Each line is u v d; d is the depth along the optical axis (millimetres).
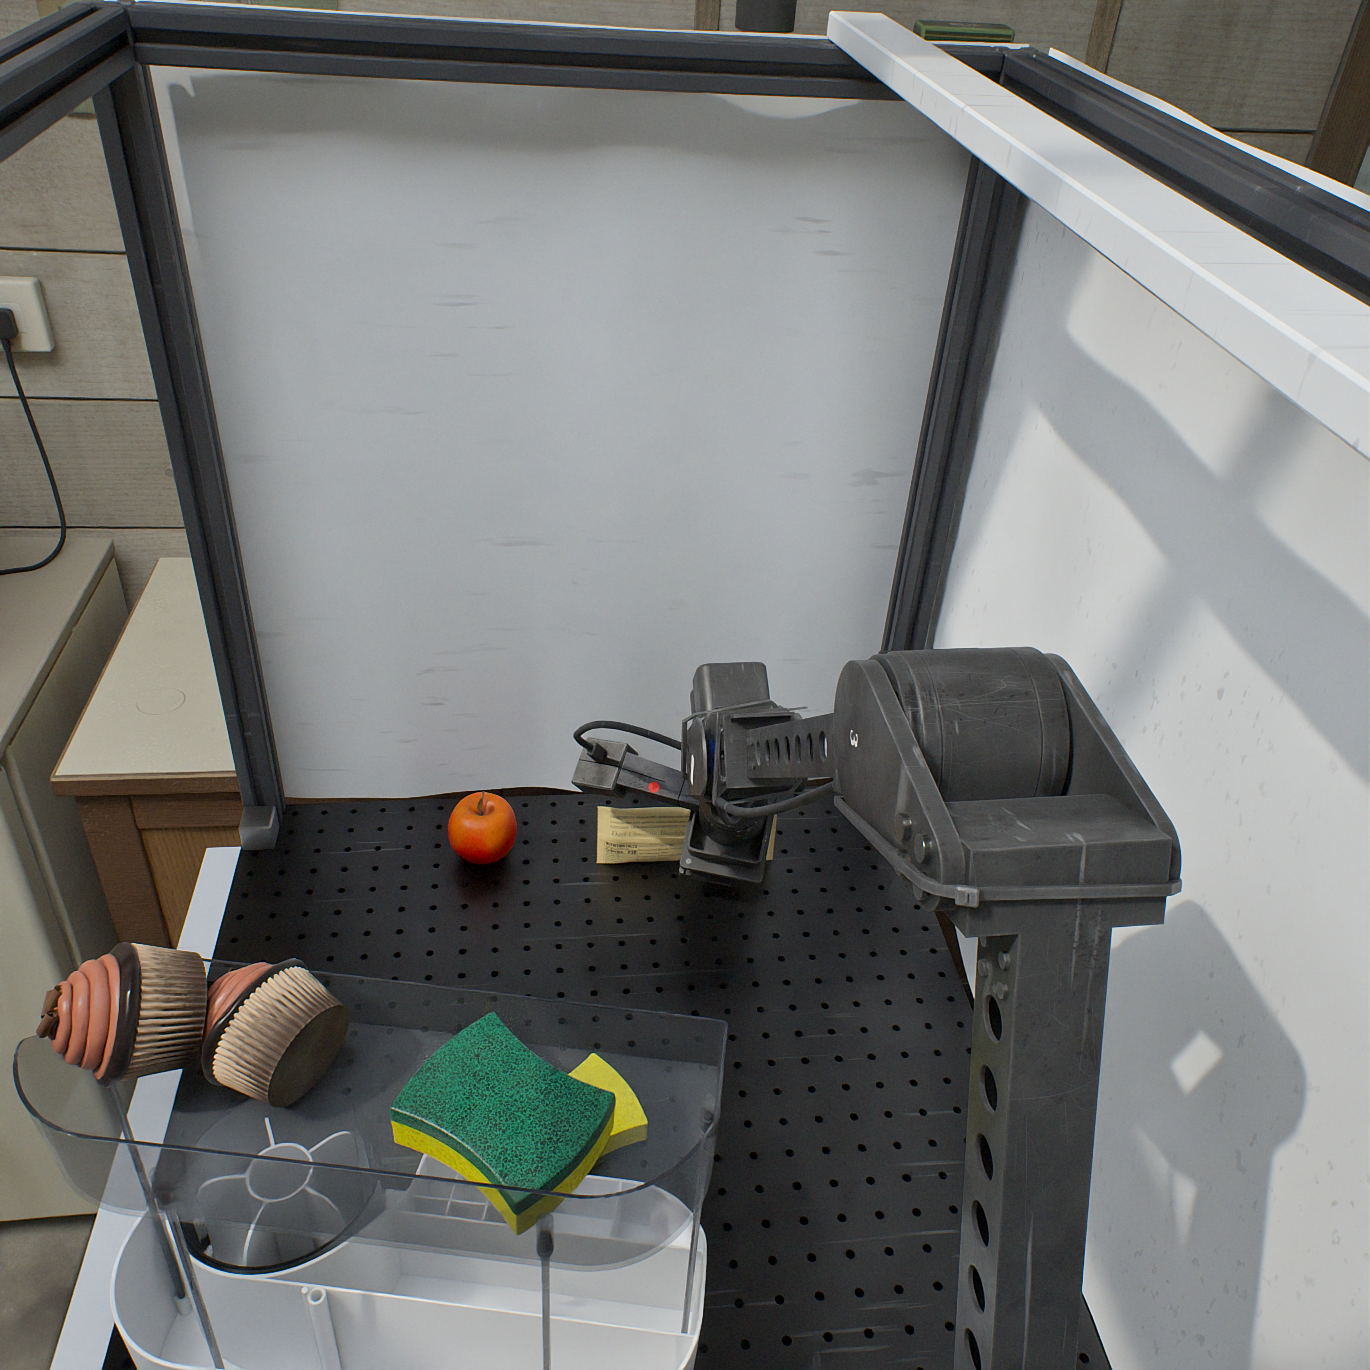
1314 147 1524
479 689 1091
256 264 855
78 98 644
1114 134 655
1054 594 830
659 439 964
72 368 1503
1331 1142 557
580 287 889
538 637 1068
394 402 922
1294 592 577
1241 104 1472
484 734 1122
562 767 1153
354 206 838
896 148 860
